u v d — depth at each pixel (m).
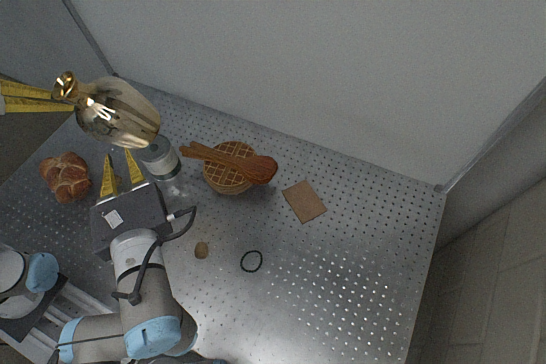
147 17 0.936
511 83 0.613
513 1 0.506
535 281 0.707
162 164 0.964
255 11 0.746
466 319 0.934
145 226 0.448
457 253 1.227
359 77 0.765
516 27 0.534
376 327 0.789
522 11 0.512
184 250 0.924
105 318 0.447
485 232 1.067
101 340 0.426
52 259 0.745
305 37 0.742
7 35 1.958
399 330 0.782
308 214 0.948
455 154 0.827
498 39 0.561
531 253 0.768
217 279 0.873
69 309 0.859
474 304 0.927
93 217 0.470
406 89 0.733
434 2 0.559
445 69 0.651
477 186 1.024
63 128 1.190
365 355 0.768
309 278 0.859
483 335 0.817
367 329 0.788
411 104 0.761
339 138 0.992
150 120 0.680
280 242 0.914
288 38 0.766
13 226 0.997
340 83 0.808
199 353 0.786
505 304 0.779
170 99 1.228
